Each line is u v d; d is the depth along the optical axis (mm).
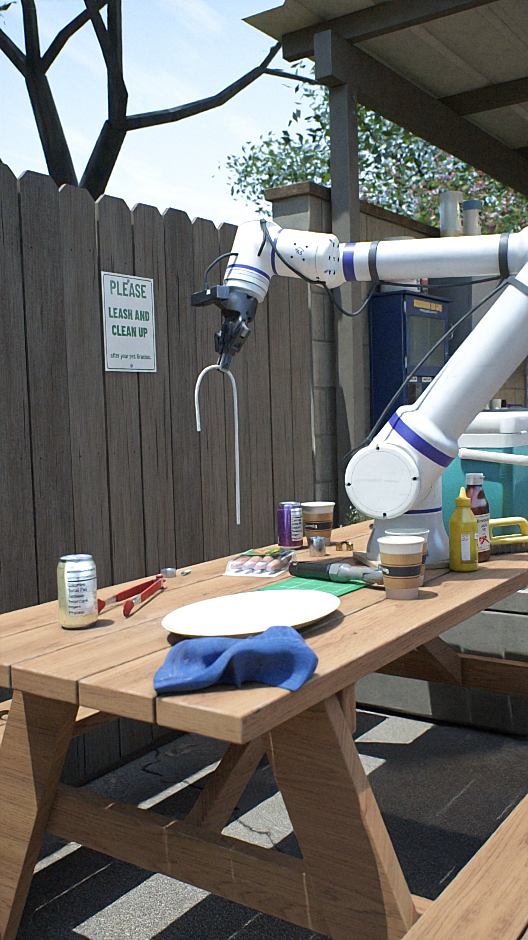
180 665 1240
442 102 4622
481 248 1870
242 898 1447
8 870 1736
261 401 3364
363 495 1813
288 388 3516
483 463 2273
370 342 4055
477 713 2967
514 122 5077
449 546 1941
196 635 1345
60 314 2528
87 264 2613
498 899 1218
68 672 1261
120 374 2734
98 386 2658
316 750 1296
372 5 3539
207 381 3086
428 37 3906
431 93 4635
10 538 2393
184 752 2880
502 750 2822
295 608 1582
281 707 1134
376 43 3912
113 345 2698
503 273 1879
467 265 1889
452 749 2842
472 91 4526
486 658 2497
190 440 3016
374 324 4037
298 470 3583
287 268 1895
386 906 1247
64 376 2543
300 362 3584
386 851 1259
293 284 3532
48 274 2489
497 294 4688
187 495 3008
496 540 2114
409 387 3992
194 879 1505
